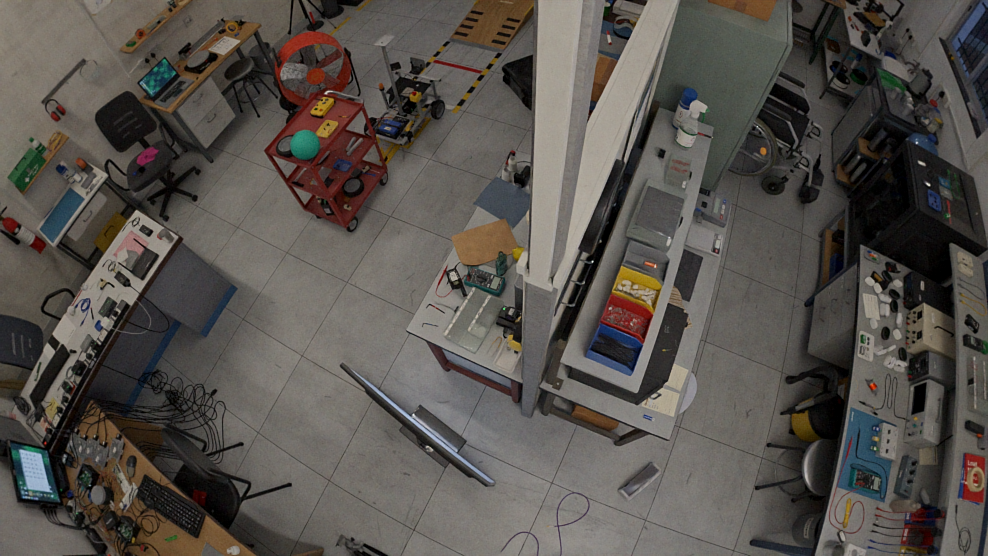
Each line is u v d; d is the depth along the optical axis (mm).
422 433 1992
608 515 2311
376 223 3266
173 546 1590
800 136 2930
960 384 1435
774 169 3403
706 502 2300
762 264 2999
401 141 3369
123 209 3328
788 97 3020
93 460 1737
